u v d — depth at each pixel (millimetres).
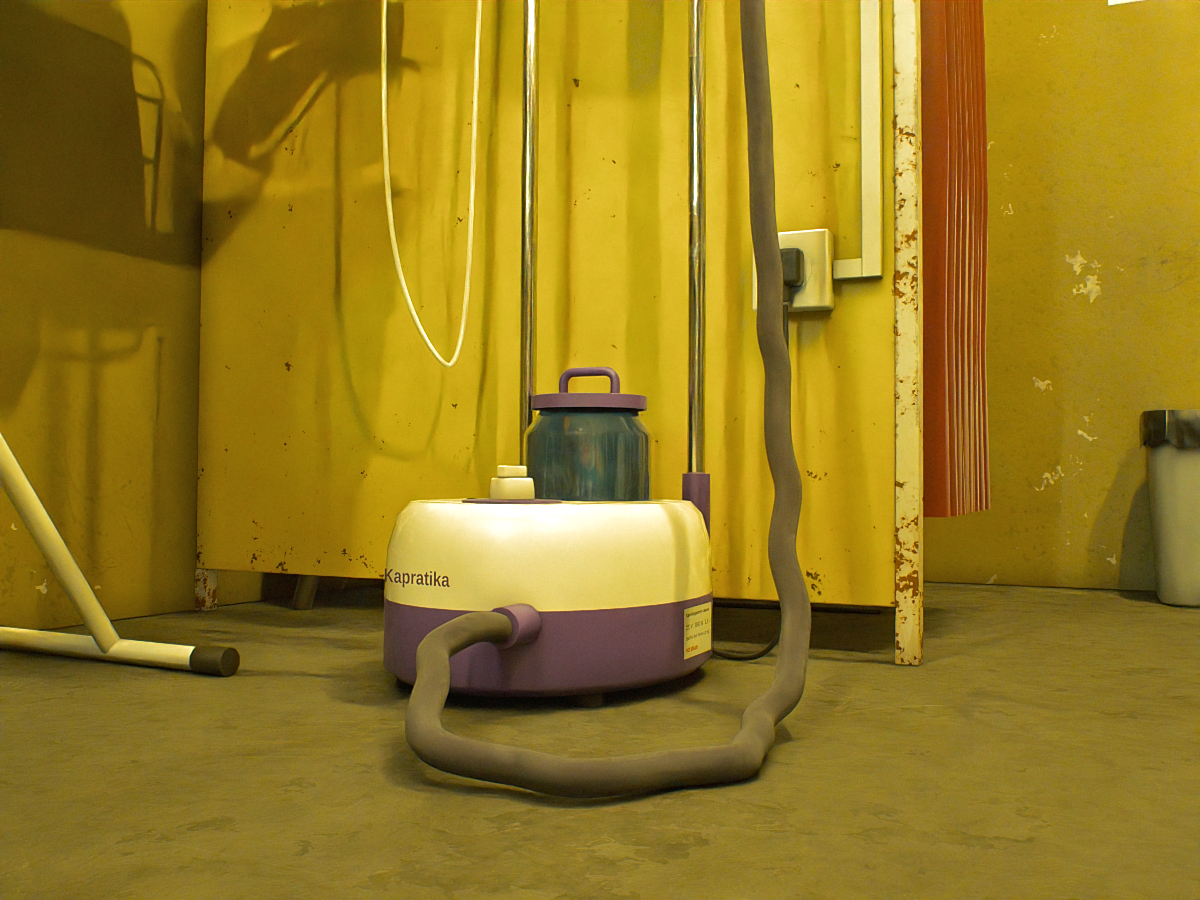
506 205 1429
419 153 1488
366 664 1189
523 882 556
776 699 840
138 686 1053
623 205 1359
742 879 562
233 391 1615
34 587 1398
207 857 586
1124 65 2011
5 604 1361
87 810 664
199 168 1649
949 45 1340
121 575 1519
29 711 936
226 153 1633
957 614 1644
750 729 786
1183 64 1969
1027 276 2074
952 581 2118
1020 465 2071
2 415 1359
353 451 1521
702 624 1076
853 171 1241
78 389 1459
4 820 642
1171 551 1742
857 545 1229
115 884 545
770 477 1273
